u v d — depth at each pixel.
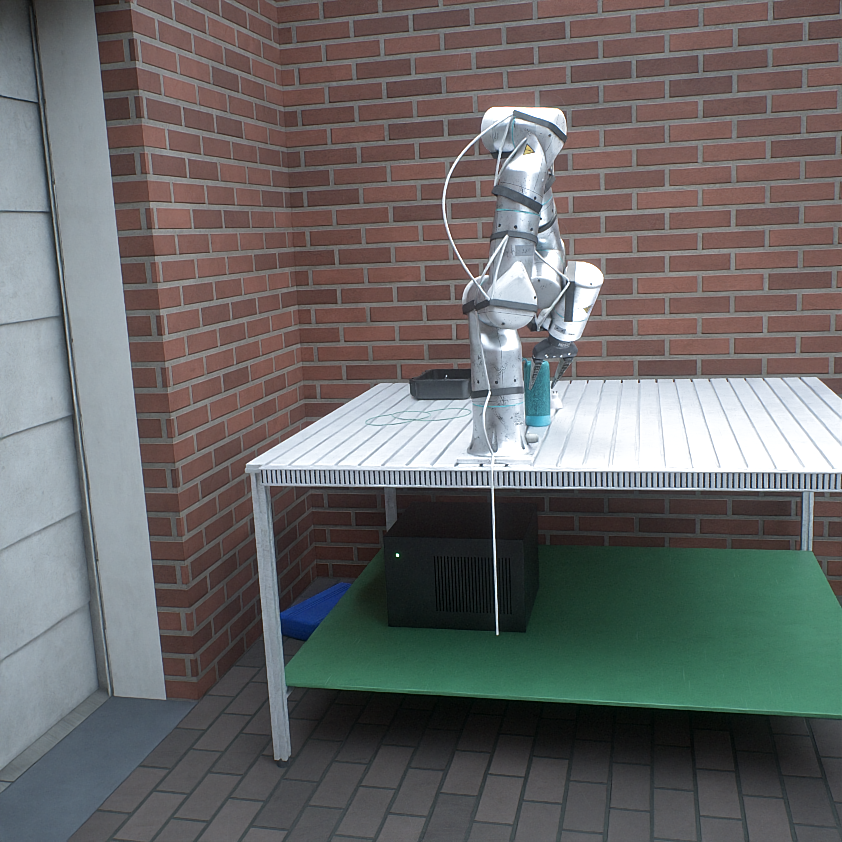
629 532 3.699
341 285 3.769
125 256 2.755
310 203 3.733
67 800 2.487
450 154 3.575
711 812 2.307
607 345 3.580
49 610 2.844
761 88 3.293
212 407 3.088
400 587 2.883
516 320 2.206
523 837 2.248
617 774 2.488
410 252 3.681
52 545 2.860
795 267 3.379
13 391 2.659
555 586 3.181
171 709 2.953
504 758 2.590
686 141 3.380
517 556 2.784
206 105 3.049
